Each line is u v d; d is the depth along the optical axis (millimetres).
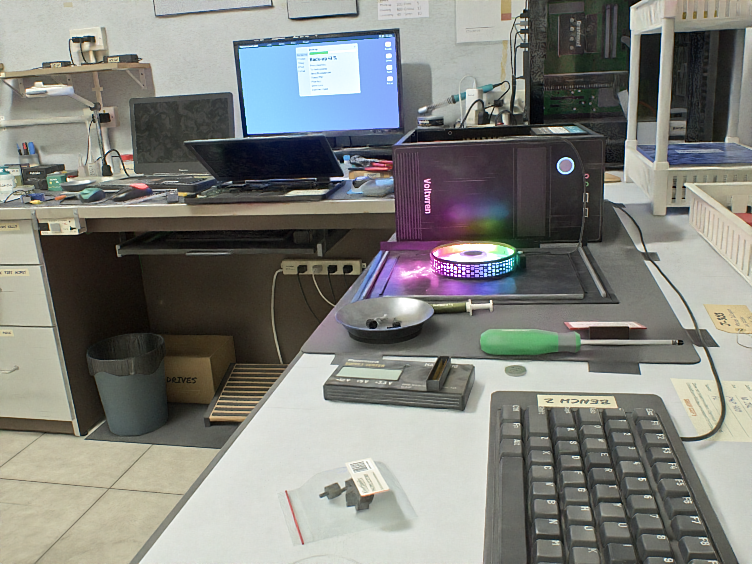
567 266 952
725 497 440
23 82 2447
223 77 2288
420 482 479
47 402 2108
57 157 2508
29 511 1789
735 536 404
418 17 2103
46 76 2422
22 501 1835
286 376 664
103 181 2233
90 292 2194
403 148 1073
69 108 2439
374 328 745
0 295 2026
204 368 2295
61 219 1888
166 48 2299
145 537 1659
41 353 2057
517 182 1063
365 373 620
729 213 907
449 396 573
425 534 424
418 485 476
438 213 1095
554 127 1298
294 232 1867
